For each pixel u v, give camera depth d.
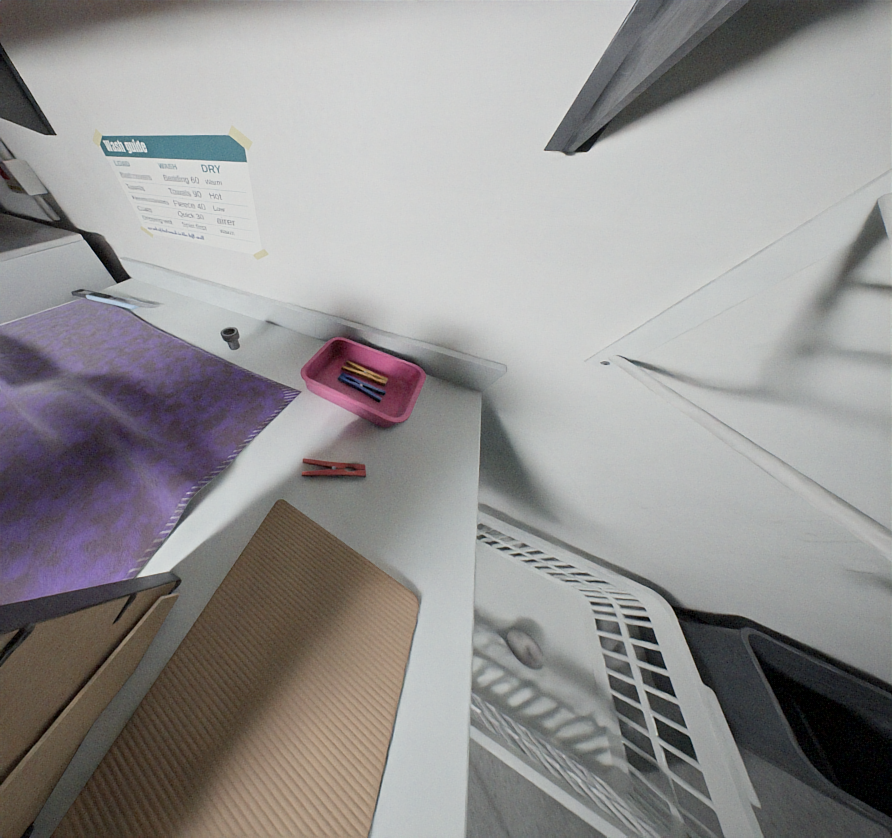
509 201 0.242
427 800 0.160
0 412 0.371
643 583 0.661
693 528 0.438
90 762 0.169
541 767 0.451
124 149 0.412
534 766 0.443
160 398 0.393
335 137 0.269
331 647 0.206
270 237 0.406
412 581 0.239
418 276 0.338
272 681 0.193
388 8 0.194
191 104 0.313
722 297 0.220
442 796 0.161
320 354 0.412
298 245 0.392
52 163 0.530
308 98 0.256
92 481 0.301
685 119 0.171
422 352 0.409
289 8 0.217
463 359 0.381
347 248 0.357
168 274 0.604
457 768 0.169
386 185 0.279
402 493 0.296
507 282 0.293
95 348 0.483
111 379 0.422
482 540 0.800
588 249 0.240
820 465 0.281
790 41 0.140
